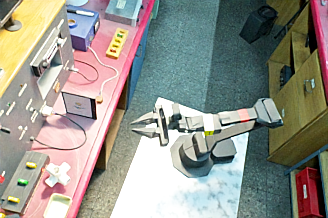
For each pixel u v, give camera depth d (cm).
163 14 294.8
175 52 267.2
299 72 199.7
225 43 287.0
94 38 142.6
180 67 257.7
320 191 201.6
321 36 178.2
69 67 124.0
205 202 111.9
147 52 260.7
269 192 205.4
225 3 325.3
